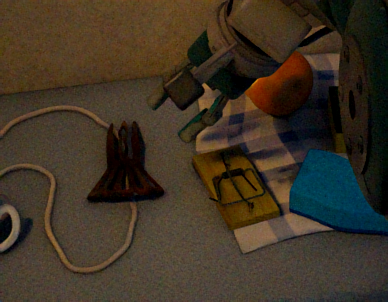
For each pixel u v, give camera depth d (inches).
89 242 33.94
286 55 29.88
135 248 33.66
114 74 41.99
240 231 34.12
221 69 31.45
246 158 36.66
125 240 33.98
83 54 41.12
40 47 40.53
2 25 39.60
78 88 41.41
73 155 37.80
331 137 38.31
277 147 37.89
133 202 35.26
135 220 34.55
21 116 39.54
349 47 15.48
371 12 14.70
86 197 35.83
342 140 37.13
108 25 40.53
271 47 29.81
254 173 35.67
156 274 32.66
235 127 38.94
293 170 36.76
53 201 35.49
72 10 39.80
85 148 38.13
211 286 32.18
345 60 15.64
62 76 41.56
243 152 36.94
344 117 16.34
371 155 14.75
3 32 39.80
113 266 32.99
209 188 35.48
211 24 30.80
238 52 30.33
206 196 35.76
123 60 41.66
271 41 29.73
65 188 36.25
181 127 39.11
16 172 37.04
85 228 34.50
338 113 37.53
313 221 34.46
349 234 34.03
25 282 32.47
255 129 38.83
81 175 36.83
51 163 37.43
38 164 37.40
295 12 29.31
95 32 40.60
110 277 32.58
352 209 33.36
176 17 40.91
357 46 14.95
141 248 33.66
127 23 40.64
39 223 34.75
